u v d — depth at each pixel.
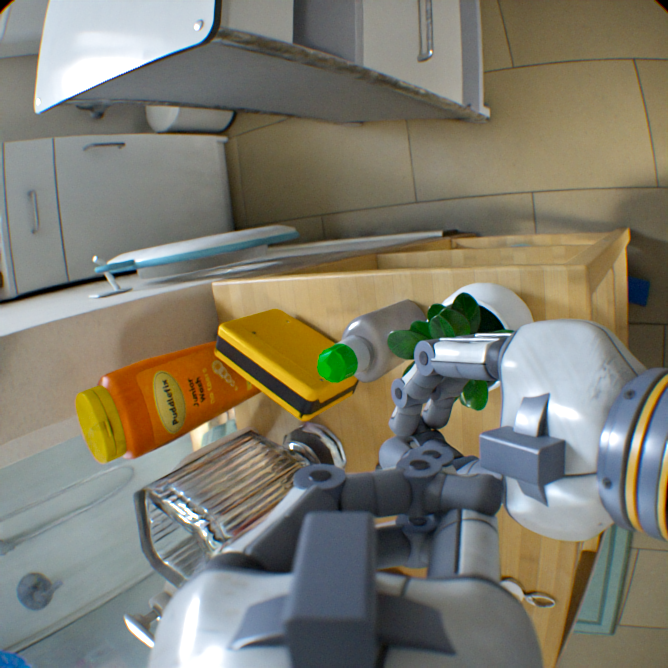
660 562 1.069
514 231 1.131
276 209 1.525
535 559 0.425
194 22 0.401
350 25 0.595
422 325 0.333
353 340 0.369
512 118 1.055
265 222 1.563
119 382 0.410
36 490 1.318
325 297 0.490
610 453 0.145
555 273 0.359
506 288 0.366
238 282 0.555
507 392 0.192
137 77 0.573
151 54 0.445
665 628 1.074
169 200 1.385
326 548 0.088
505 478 0.199
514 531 0.432
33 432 0.435
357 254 0.877
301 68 0.601
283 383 0.425
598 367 0.165
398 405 0.279
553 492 0.171
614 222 0.986
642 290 0.941
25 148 1.006
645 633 1.117
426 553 0.168
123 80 0.577
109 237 1.235
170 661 0.091
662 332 0.977
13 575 1.215
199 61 0.529
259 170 1.525
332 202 1.402
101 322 0.497
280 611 0.090
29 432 0.431
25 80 1.185
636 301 0.959
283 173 1.475
